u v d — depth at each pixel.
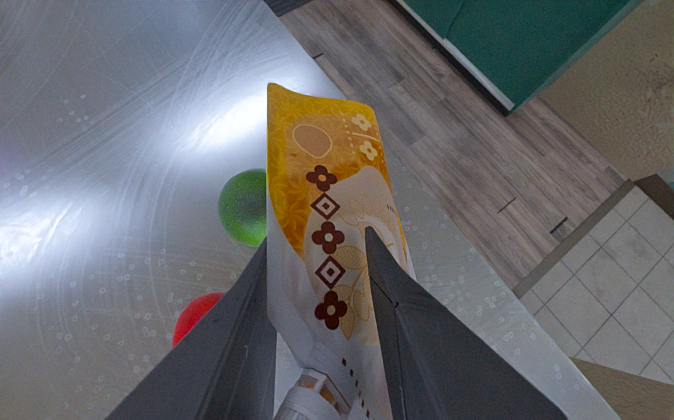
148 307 0.259
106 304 0.258
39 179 0.290
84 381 0.238
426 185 1.260
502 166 1.318
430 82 1.445
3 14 0.352
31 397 0.233
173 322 0.257
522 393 0.051
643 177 1.296
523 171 1.318
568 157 1.359
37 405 0.231
